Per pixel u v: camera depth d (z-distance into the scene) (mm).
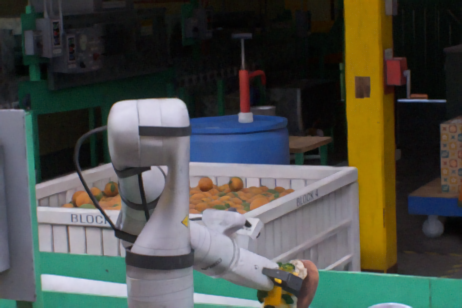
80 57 7765
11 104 7298
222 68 9858
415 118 13540
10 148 2187
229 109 10735
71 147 10702
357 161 6257
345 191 5420
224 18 9856
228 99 10725
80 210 4712
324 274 2726
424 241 7397
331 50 12017
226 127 6073
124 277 2942
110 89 8322
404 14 15250
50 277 3025
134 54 8466
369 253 6302
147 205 1847
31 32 7305
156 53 8789
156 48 8788
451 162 7377
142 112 1681
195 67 9435
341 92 15713
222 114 9799
